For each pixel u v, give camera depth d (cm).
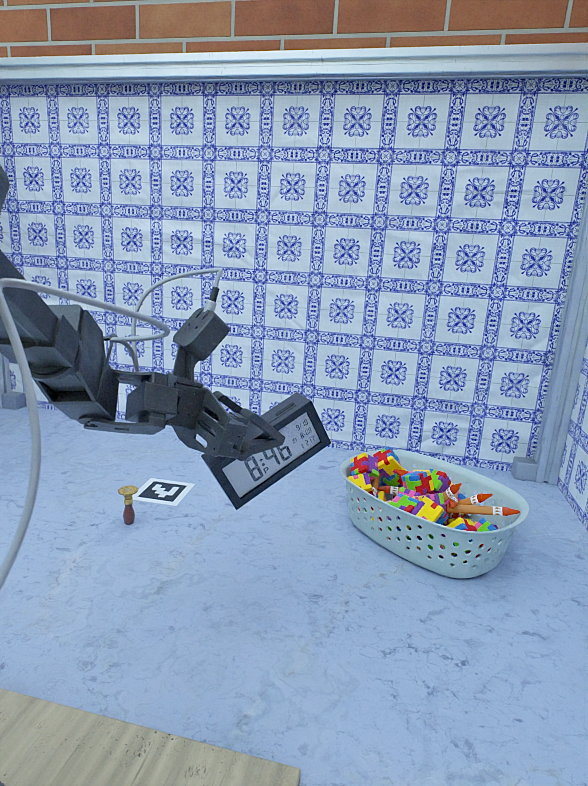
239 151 102.0
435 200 96.1
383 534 72.4
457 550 65.2
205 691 48.7
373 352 105.7
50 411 125.8
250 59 93.8
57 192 112.9
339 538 76.5
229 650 53.9
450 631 58.5
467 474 81.2
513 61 84.8
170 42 112.9
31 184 113.8
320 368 109.1
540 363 99.0
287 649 54.4
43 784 37.9
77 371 39.1
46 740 41.3
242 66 94.5
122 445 107.1
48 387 42.0
